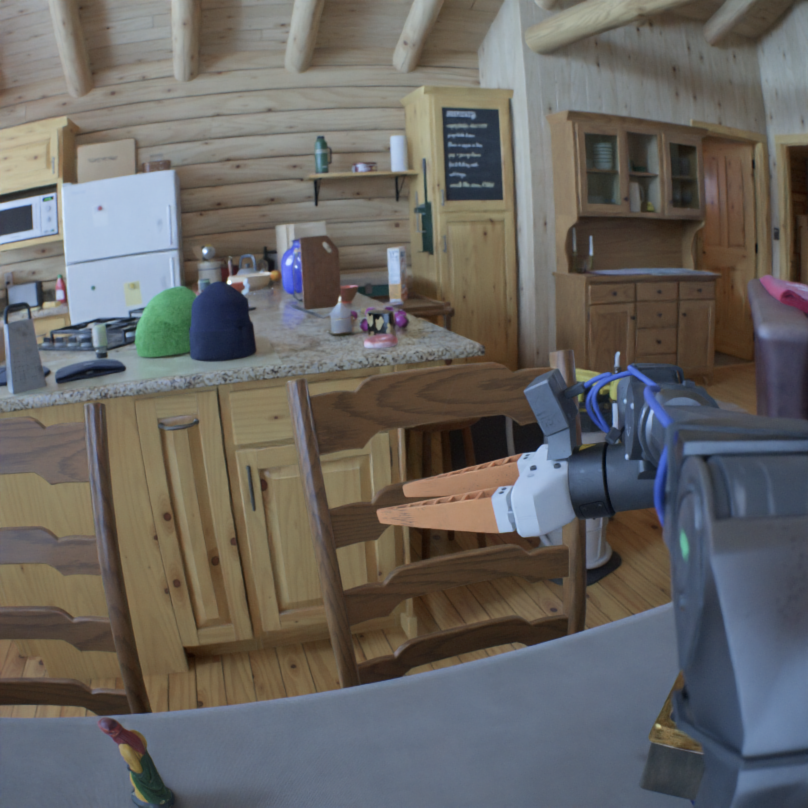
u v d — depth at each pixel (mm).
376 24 4424
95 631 880
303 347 1945
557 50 4287
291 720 664
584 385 534
